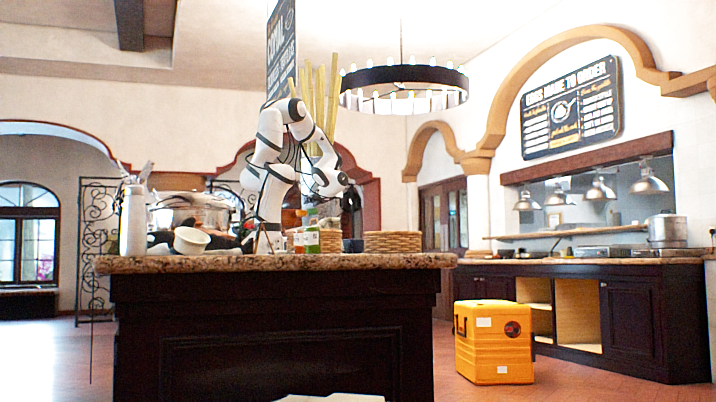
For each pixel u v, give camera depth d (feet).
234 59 28.981
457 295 26.327
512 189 27.315
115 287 6.137
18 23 28.576
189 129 33.085
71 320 36.235
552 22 23.525
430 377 7.082
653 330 16.234
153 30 29.560
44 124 31.133
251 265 6.384
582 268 18.749
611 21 20.539
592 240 21.739
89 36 29.393
